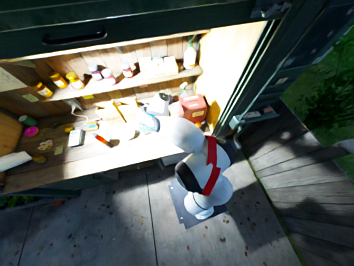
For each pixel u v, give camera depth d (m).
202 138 0.394
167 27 0.300
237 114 0.738
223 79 0.741
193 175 0.351
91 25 0.266
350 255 0.910
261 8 0.302
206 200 0.446
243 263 1.340
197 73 1.009
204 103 1.012
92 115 1.253
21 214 1.606
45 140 1.111
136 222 1.536
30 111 1.164
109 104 1.054
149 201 1.653
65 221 1.558
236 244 1.415
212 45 0.778
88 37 0.252
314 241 1.148
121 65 0.903
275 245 1.403
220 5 0.287
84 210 1.610
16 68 0.852
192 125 0.407
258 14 0.319
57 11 0.218
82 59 0.898
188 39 0.921
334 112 1.574
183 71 1.015
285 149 1.229
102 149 1.076
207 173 0.359
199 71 1.010
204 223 1.514
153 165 1.737
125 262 1.367
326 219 1.011
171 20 0.290
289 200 1.313
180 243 1.431
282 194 1.385
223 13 0.302
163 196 1.664
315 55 0.738
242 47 0.542
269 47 0.401
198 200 0.553
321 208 1.029
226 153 0.384
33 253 1.421
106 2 0.222
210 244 1.421
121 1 0.225
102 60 0.934
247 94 0.589
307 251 1.240
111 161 1.023
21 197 1.374
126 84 0.958
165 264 1.351
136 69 1.042
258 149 1.597
